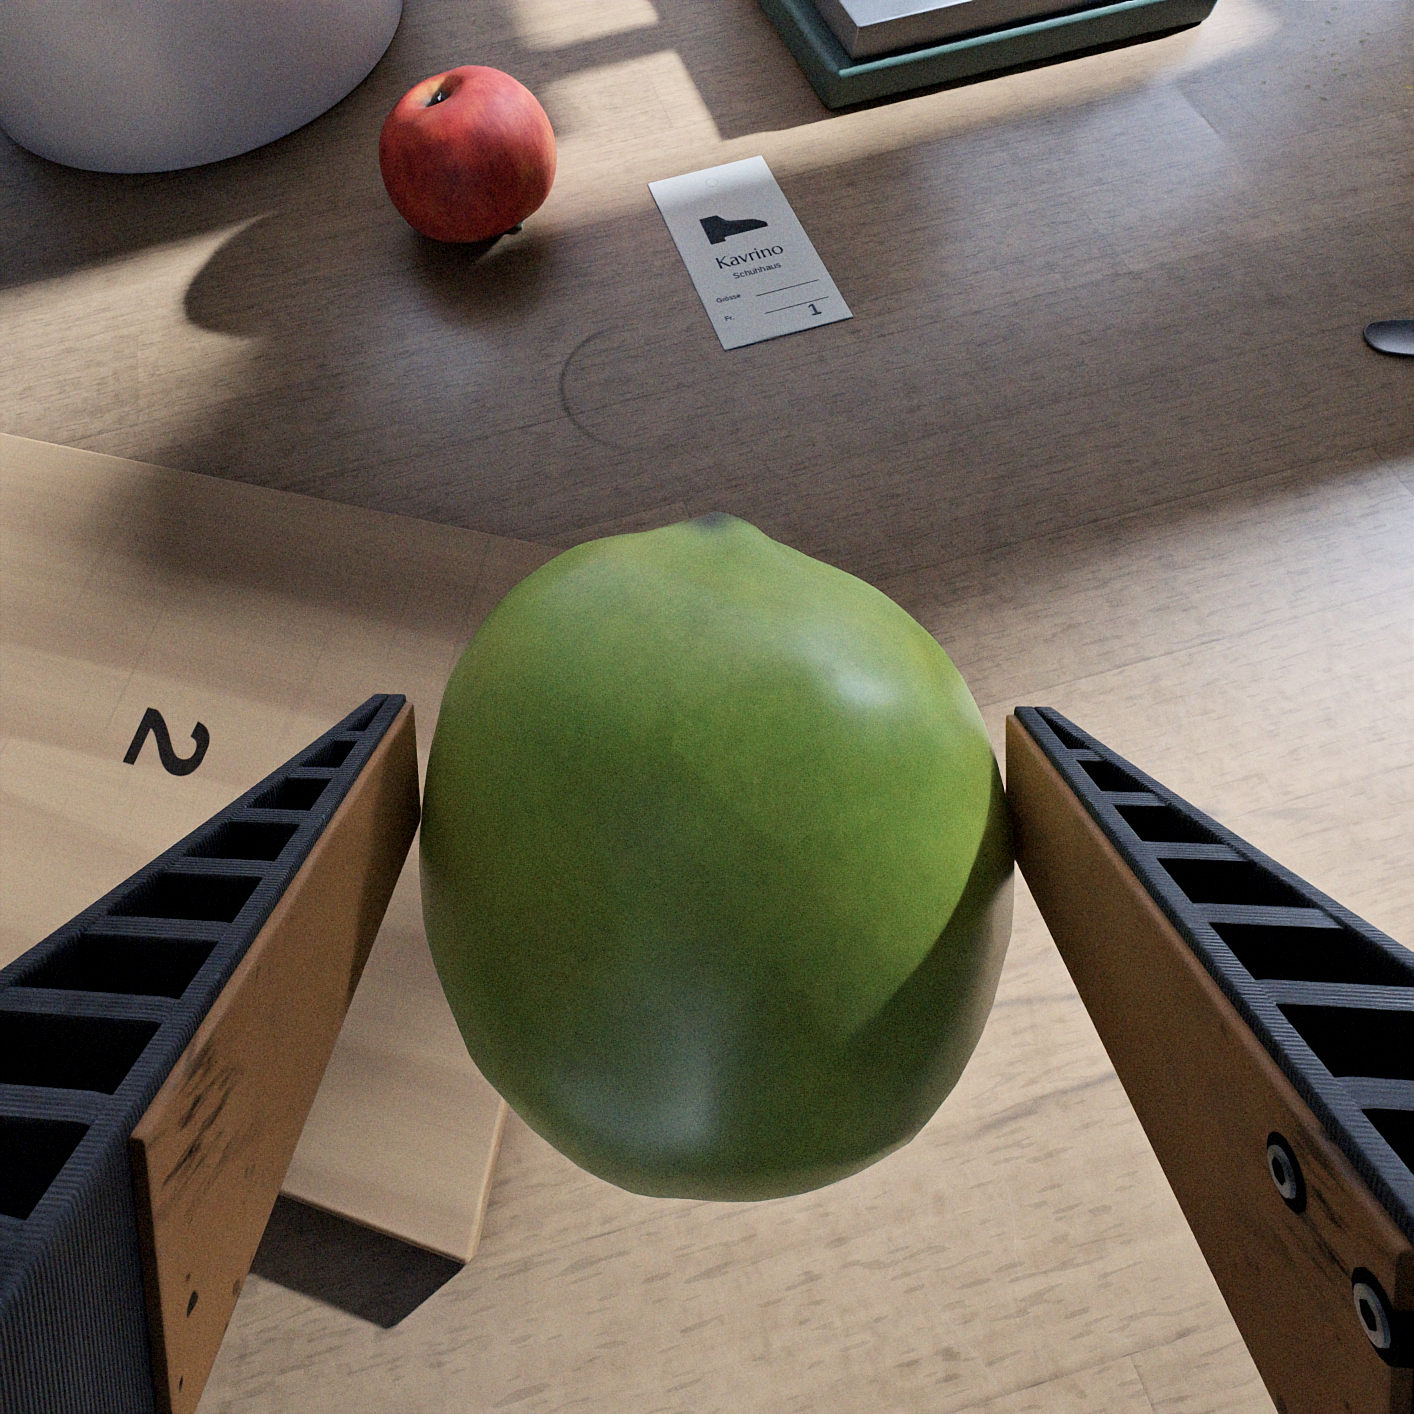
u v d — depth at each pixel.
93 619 0.328
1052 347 0.368
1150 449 0.341
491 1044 0.105
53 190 0.469
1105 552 0.322
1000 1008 0.256
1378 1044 0.069
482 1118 0.243
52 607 0.332
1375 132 0.414
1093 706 0.296
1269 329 0.364
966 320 0.379
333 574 0.329
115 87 0.422
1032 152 0.425
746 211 0.420
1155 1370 0.217
